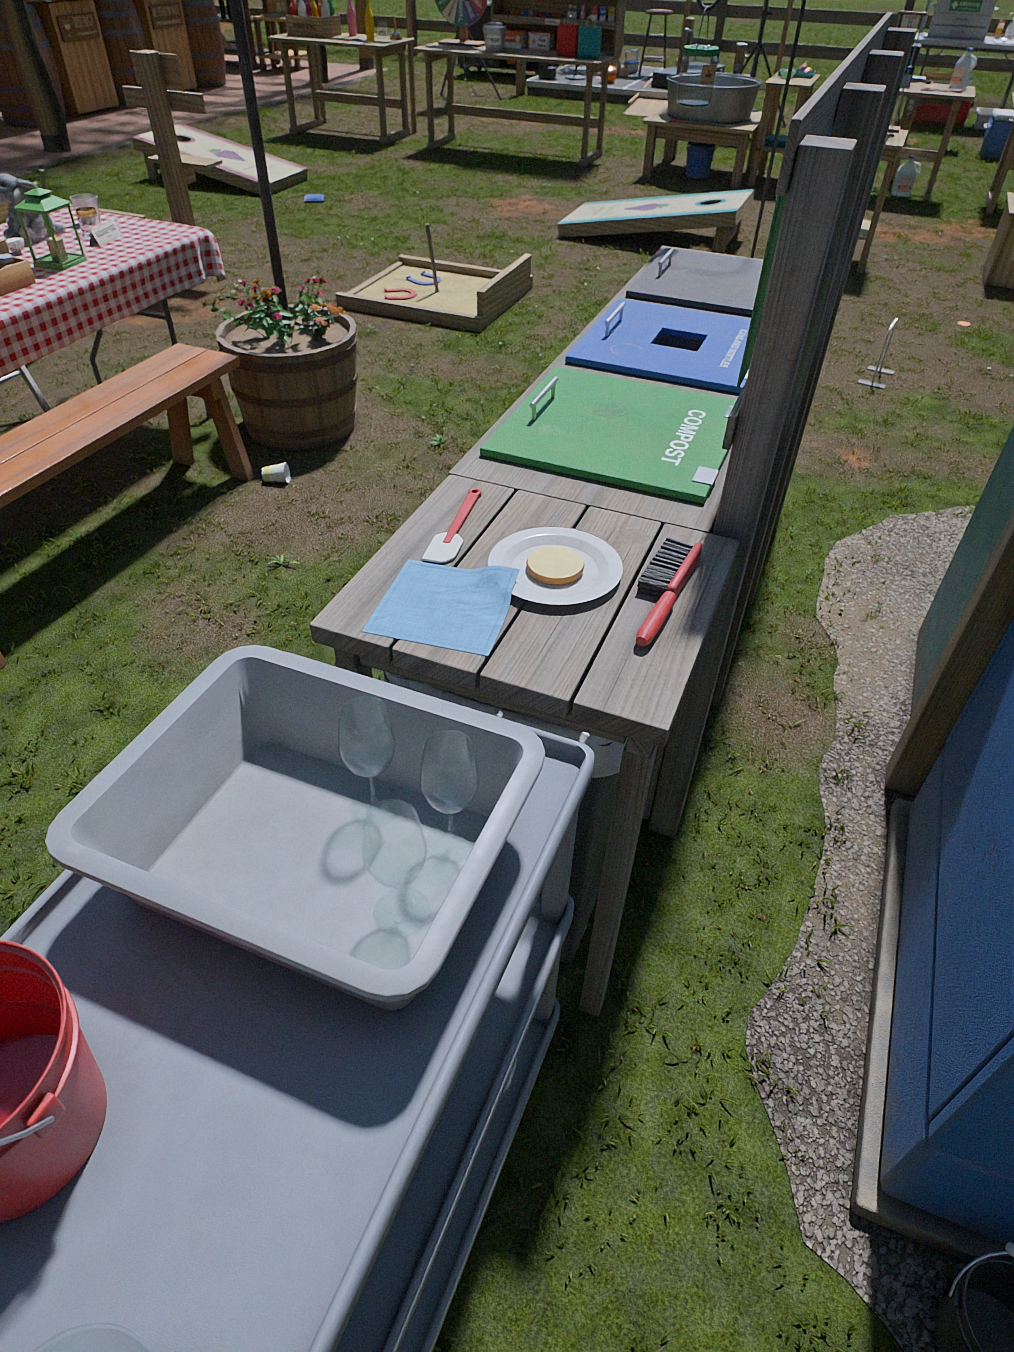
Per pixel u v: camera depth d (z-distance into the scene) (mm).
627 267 5446
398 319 4711
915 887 1855
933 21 8694
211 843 1006
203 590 2858
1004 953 1253
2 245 2814
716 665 1733
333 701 1048
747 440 1409
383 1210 710
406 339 4502
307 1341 665
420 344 4455
